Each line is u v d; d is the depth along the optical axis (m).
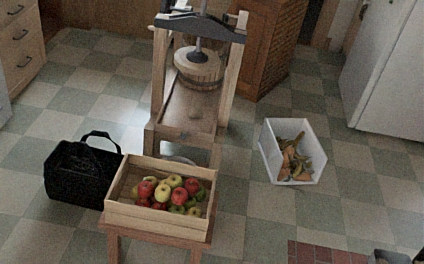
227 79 2.122
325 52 4.209
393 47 2.705
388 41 2.667
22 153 2.475
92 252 2.030
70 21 3.760
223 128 2.317
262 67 3.075
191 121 2.284
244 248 2.185
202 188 1.851
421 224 2.520
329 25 4.080
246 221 2.330
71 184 2.101
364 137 3.145
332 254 2.245
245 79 3.237
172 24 1.960
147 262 2.033
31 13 2.736
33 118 2.736
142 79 3.302
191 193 1.778
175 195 1.720
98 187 2.079
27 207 2.178
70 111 2.851
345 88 3.402
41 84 3.043
